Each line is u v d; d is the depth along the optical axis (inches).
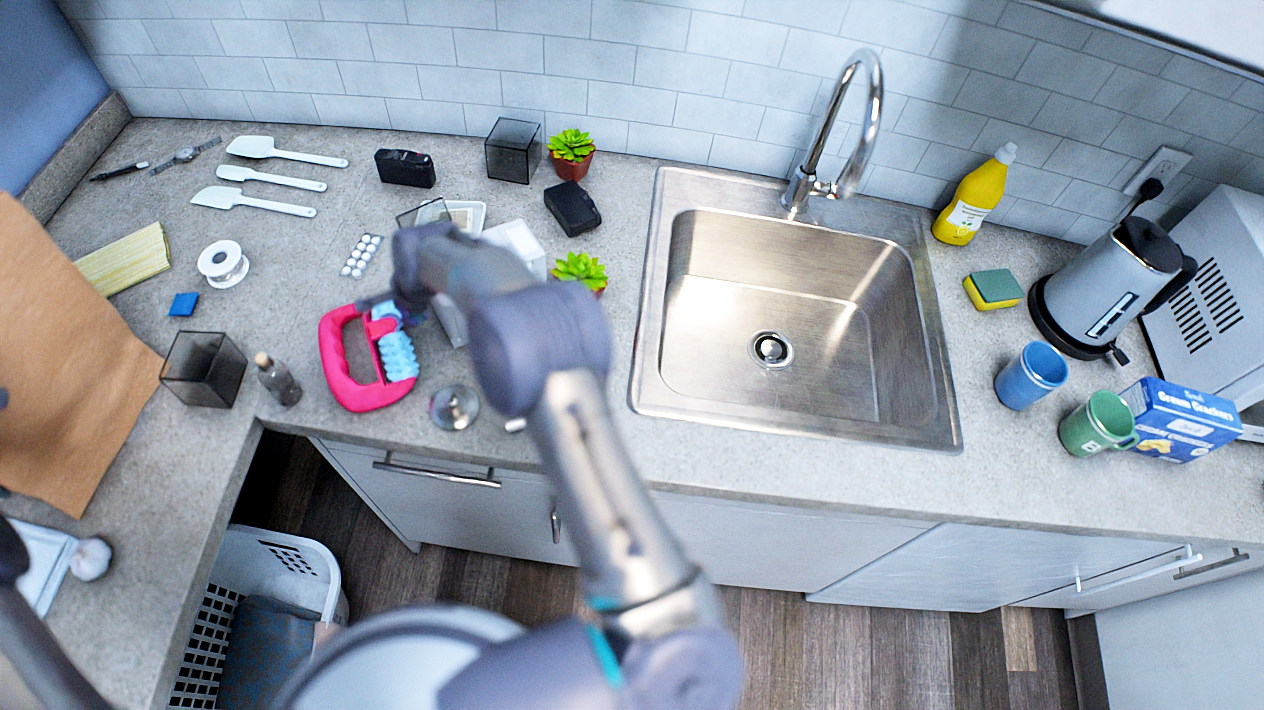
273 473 65.14
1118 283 33.00
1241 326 31.28
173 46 36.67
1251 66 29.06
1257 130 32.13
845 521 38.62
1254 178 35.17
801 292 46.54
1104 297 34.08
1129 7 17.86
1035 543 39.53
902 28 31.89
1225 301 32.56
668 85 37.68
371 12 34.42
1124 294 33.12
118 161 39.69
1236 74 29.49
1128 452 34.41
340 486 65.28
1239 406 31.72
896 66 34.08
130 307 33.41
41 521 26.51
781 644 61.06
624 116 40.21
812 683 59.21
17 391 22.06
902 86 35.19
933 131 37.64
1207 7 17.15
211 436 29.92
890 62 33.92
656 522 15.44
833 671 59.94
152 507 27.67
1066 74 32.17
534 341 15.04
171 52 37.10
